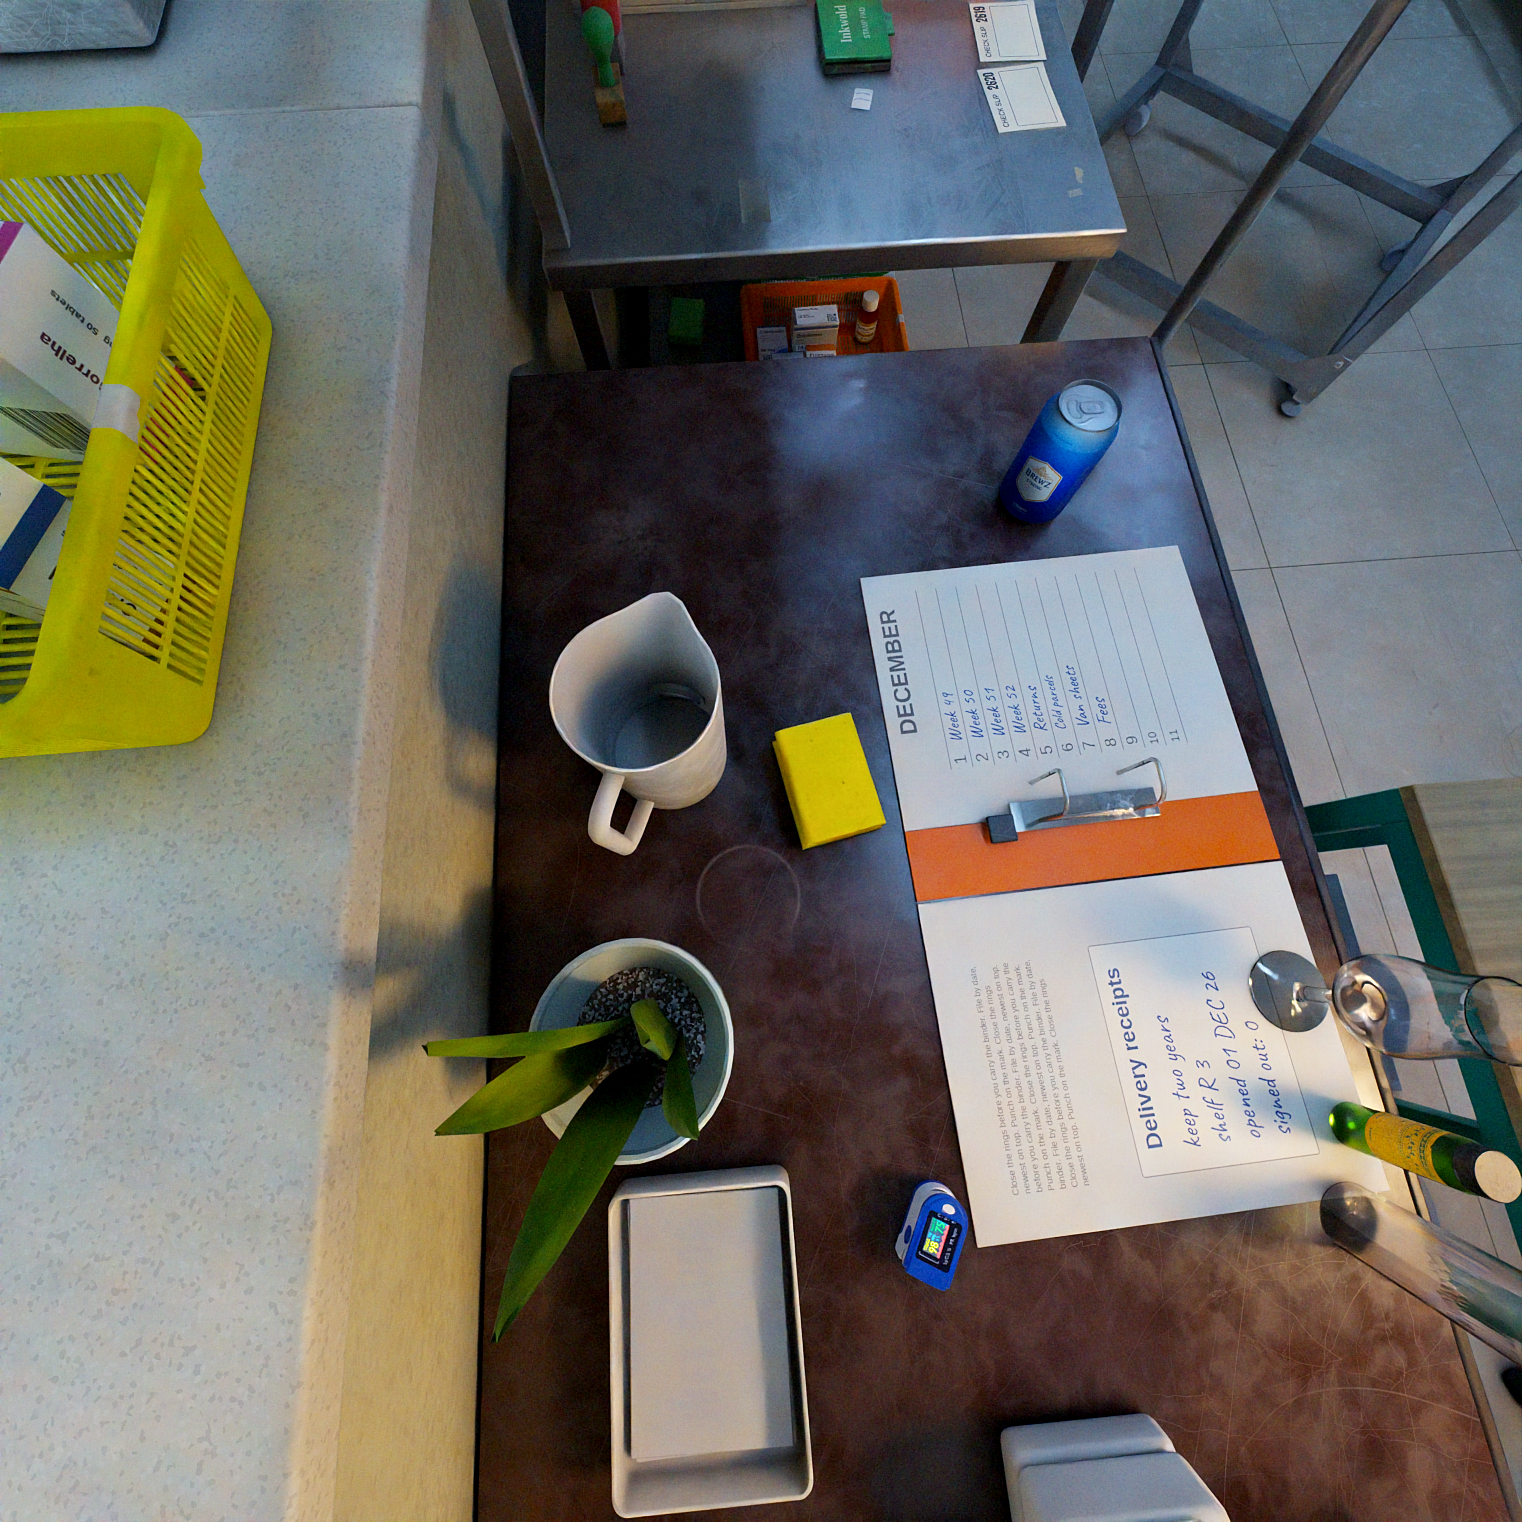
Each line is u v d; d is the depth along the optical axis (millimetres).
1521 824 559
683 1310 440
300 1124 261
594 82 658
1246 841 539
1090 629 591
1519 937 534
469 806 503
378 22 443
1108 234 637
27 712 214
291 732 305
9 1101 263
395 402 361
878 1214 468
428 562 466
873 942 519
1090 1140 479
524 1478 427
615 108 655
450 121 572
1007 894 527
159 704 273
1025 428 654
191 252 303
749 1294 443
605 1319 451
